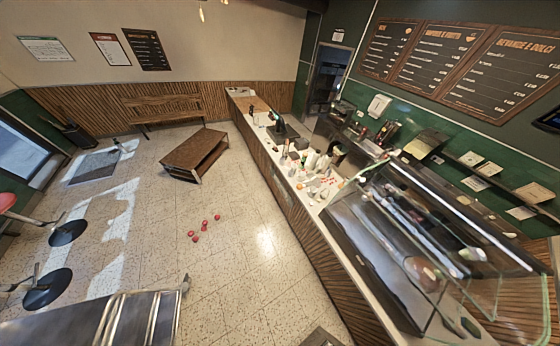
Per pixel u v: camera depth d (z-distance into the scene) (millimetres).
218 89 3244
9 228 1374
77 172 2107
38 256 1330
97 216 1714
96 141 2589
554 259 1006
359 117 2675
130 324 826
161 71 2517
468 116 1466
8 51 1547
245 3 2403
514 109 1176
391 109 2145
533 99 1075
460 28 1301
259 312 1344
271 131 1899
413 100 1867
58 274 1257
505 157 1314
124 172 2254
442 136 1537
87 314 624
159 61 2391
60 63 1846
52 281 1210
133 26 1974
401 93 1965
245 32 2717
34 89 1867
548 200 1150
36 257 1321
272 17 2740
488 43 1188
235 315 1302
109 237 1577
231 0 2292
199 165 2407
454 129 1596
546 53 962
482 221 632
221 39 2618
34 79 1810
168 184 2224
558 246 1067
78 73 2005
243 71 3232
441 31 1421
